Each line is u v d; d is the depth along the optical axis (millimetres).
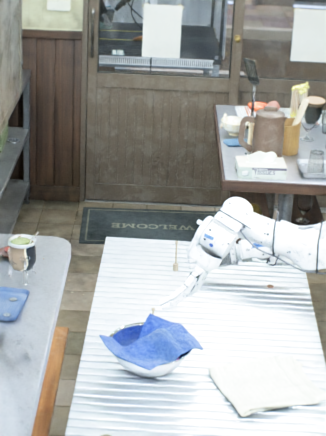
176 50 5642
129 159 5891
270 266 3512
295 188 3823
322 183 3829
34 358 2497
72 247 5369
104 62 6190
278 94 5770
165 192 5957
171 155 5878
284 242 2715
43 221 5669
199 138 5835
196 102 5750
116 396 2719
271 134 3913
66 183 5922
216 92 5726
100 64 6235
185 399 2721
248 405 2675
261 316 3179
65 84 5688
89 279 5032
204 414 2659
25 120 5689
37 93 5711
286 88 5744
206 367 2880
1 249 3036
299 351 2983
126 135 5830
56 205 5891
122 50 5641
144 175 5928
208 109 5766
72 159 5867
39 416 2818
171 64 6197
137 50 6204
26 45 5603
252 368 2865
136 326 2925
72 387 4121
